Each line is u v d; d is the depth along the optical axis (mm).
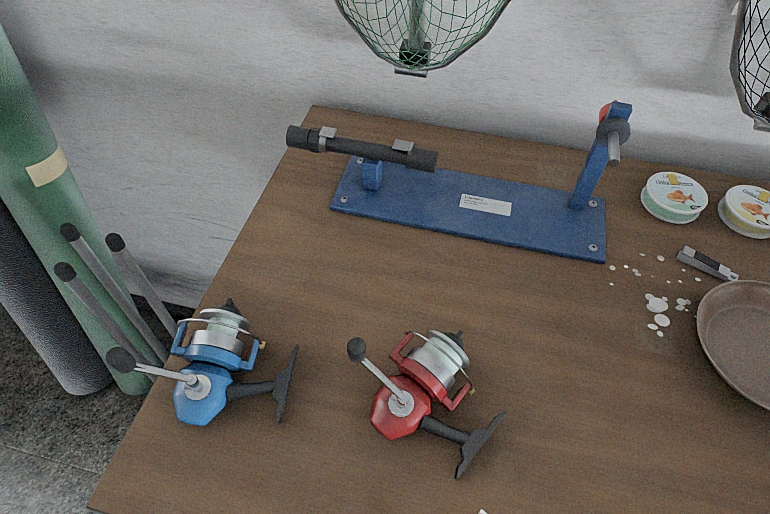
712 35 539
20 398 1324
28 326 1108
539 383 463
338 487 406
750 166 649
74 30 748
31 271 1024
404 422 410
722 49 548
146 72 777
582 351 484
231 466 414
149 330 1014
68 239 762
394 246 560
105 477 408
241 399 449
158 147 910
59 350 1178
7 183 829
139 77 789
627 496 405
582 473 416
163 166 949
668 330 500
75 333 1179
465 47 550
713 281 538
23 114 783
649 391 460
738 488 410
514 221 576
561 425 440
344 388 457
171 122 850
